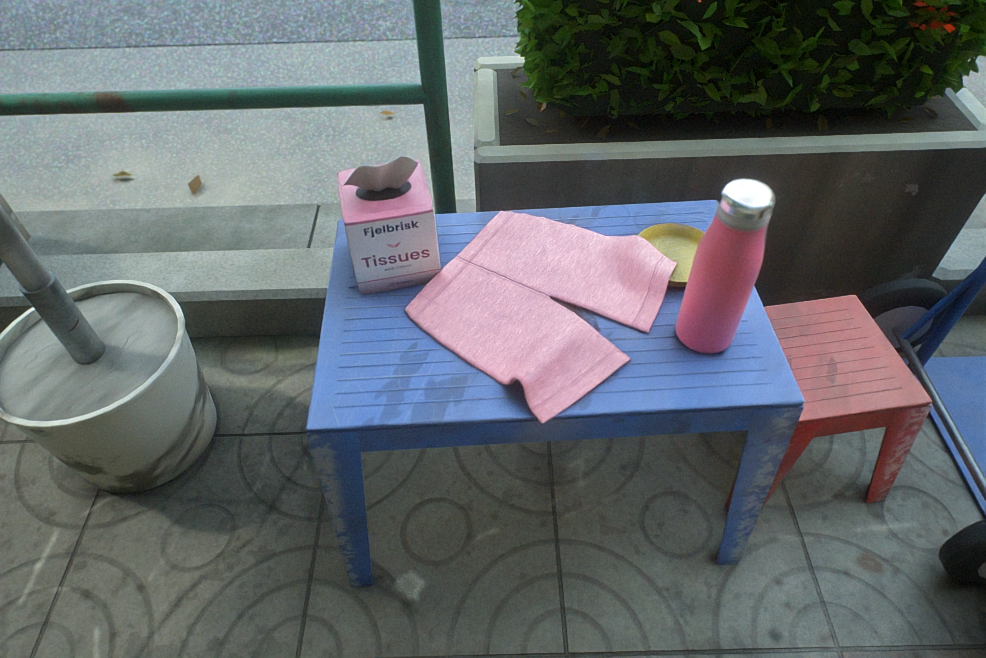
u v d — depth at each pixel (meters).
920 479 1.182
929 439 1.234
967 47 1.087
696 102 1.134
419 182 0.877
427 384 0.817
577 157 1.127
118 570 1.108
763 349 0.841
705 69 1.091
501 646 1.016
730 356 0.834
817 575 1.075
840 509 1.148
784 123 1.183
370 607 1.058
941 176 1.165
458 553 1.112
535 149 1.137
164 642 1.032
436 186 1.230
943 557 1.011
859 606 1.043
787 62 1.071
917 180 1.170
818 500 1.160
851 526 1.128
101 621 1.055
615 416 0.790
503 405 0.794
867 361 1.026
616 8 1.003
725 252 0.720
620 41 1.046
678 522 1.139
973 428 1.237
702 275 0.755
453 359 0.842
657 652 1.005
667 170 1.145
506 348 0.844
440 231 1.003
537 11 1.047
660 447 1.235
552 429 0.802
